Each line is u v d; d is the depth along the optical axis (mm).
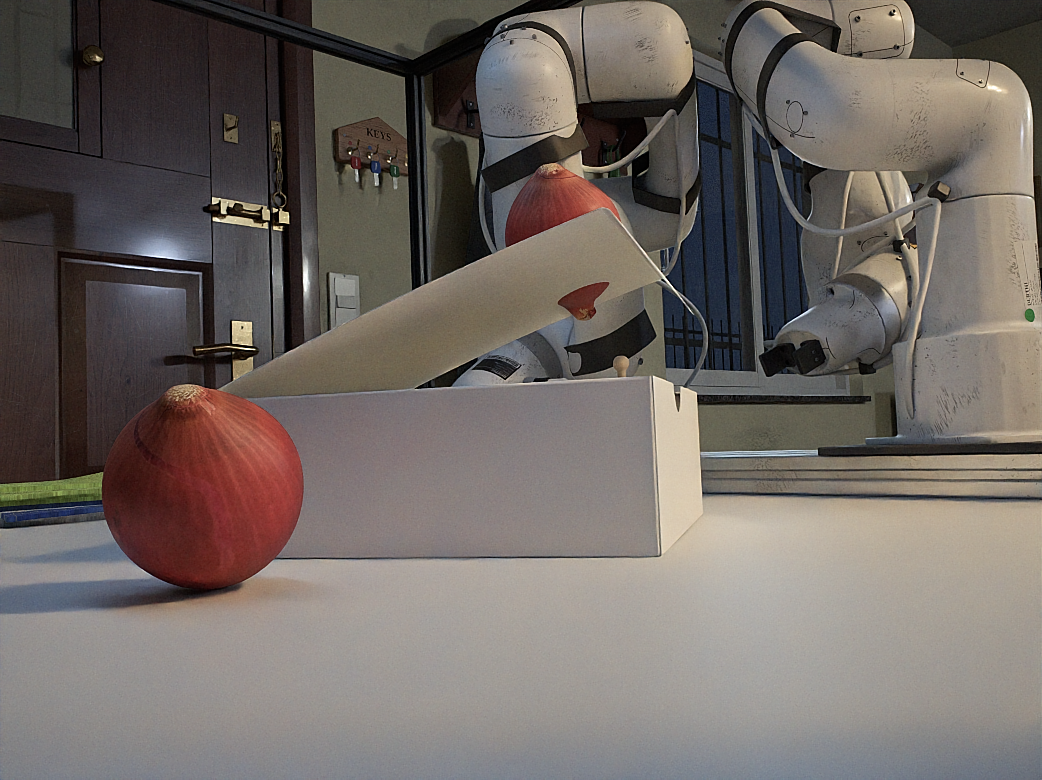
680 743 157
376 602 308
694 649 224
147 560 323
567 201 528
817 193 882
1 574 424
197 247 1672
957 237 670
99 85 1573
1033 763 142
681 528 466
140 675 220
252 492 321
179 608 312
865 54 835
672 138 844
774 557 378
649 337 809
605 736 162
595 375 807
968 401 642
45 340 1482
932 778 137
